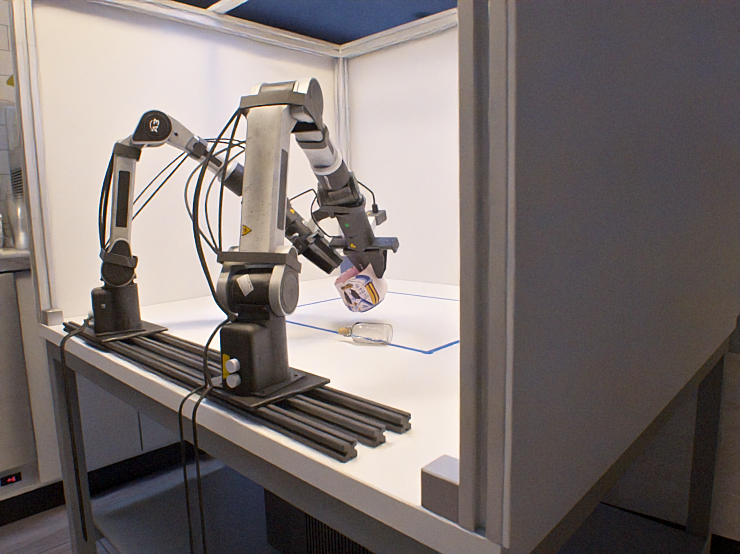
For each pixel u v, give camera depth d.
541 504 0.419
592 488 0.554
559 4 0.378
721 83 0.823
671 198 0.638
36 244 1.204
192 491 1.462
